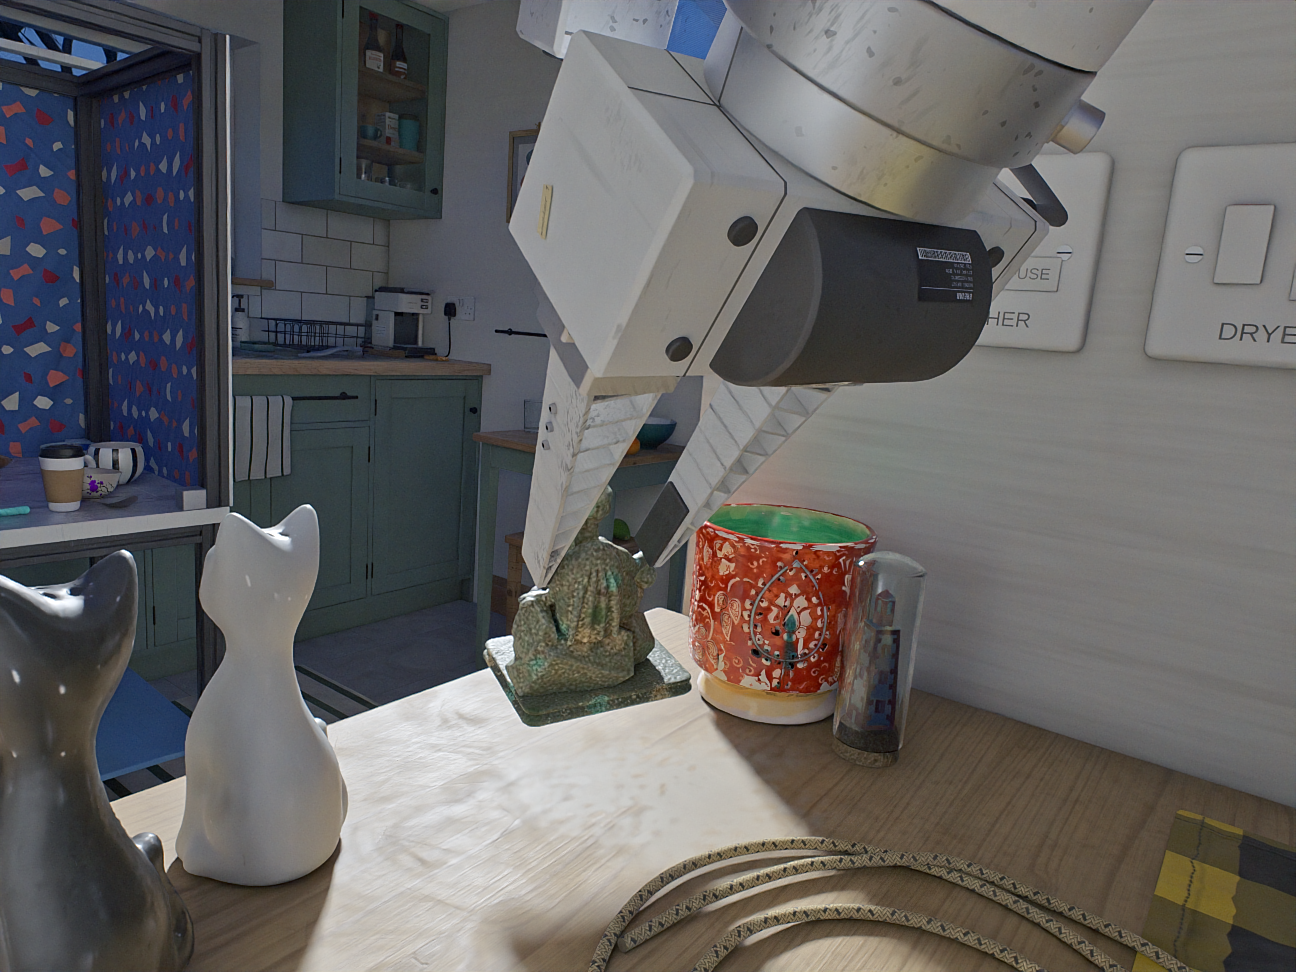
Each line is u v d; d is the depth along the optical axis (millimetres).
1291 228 329
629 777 335
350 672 2564
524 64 2856
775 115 167
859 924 260
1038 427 399
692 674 440
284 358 2525
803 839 293
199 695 1611
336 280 3220
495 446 2499
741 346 185
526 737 360
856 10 147
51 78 1739
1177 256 352
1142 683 383
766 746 369
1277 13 332
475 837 289
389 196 2984
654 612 532
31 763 184
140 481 1701
